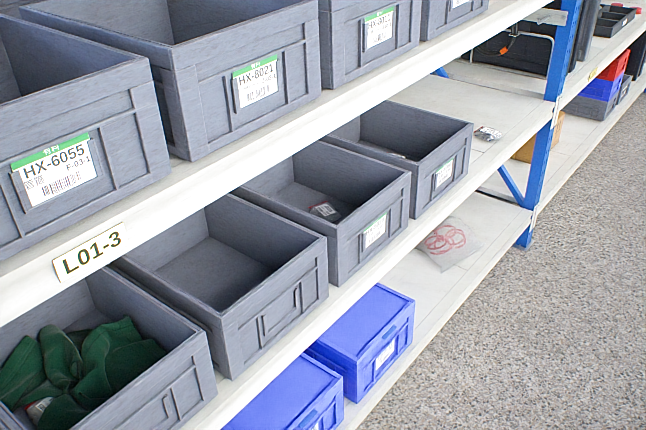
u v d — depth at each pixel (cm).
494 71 242.8
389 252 142.9
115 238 74.7
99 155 71.5
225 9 106.0
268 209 135.8
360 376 158.4
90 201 72.4
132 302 111.2
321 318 126.4
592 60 249.8
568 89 224.2
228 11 105.8
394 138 181.8
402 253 149.4
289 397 145.1
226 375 110.3
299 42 92.8
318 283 123.4
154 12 114.4
